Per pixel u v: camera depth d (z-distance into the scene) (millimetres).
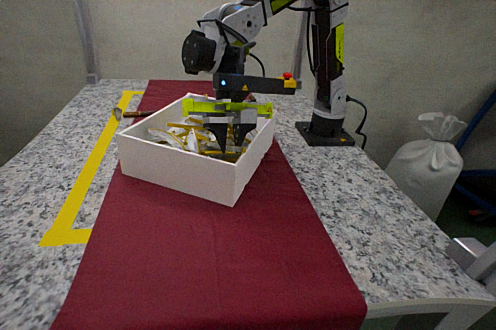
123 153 588
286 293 409
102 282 399
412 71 1728
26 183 569
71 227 481
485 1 1581
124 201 548
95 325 346
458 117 1977
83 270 413
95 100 968
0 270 409
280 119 954
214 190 551
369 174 704
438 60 1713
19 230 468
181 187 579
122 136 565
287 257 465
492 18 1636
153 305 377
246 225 519
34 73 1437
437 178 1509
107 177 609
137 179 609
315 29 663
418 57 1683
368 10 1493
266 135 693
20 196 536
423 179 1537
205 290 403
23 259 423
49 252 435
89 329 342
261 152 688
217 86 445
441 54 1694
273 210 560
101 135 762
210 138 677
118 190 574
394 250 496
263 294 404
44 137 730
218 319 367
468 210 2067
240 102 530
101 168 635
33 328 348
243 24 486
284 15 1453
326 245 494
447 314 485
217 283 415
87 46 1066
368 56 1637
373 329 1264
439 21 1586
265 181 641
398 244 509
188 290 401
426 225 559
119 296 384
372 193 637
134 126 611
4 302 374
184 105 508
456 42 1669
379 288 428
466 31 1645
